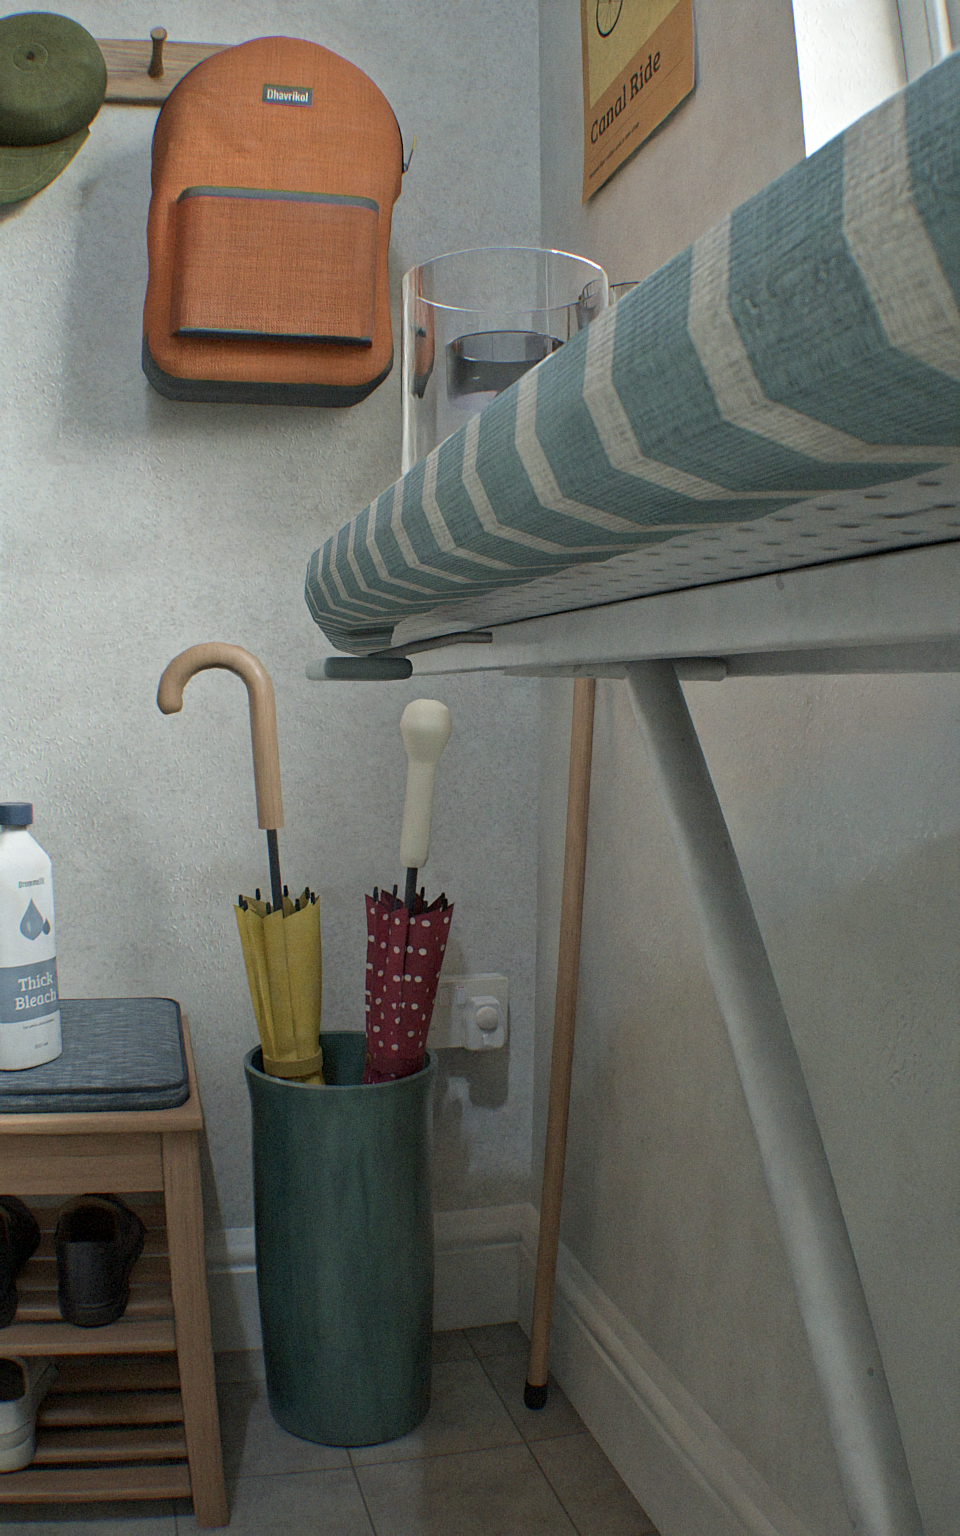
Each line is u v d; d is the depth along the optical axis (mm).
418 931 1183
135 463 1322
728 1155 977
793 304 118
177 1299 998
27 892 1003
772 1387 879
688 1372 1032
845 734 817
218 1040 1382
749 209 124
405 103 1383
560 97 1352
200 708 1359
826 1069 833
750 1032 513
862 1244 773
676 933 1089
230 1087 1389
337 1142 1154
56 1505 1022
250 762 1378
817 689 852
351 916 1420
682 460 162
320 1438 1178
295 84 1144
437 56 1390
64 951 1328
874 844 781
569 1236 1358
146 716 1342
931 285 98
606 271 1230
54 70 1138
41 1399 1132
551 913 1429
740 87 914
